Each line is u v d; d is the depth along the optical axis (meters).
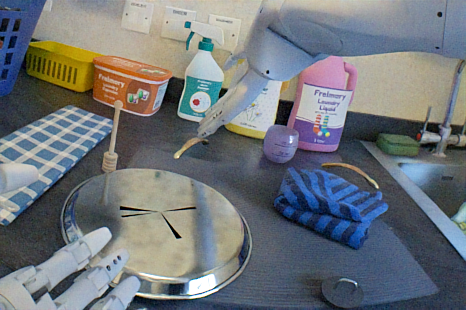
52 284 0.100
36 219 0.249
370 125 0.624
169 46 0.798
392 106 0.628
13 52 0.546
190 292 0.184
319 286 0.191
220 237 0.251
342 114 0.549
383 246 0.237
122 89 0.641
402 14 0.179
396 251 0.224
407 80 0.623
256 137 0.593
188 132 0.582
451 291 0.138
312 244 0.257
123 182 0.330
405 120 0.598
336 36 0.228
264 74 0.340
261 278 0.208
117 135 0.508
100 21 0.857
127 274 0.189
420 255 0.210
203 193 0.333
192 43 0.782
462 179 0.433
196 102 0.652
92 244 0.143
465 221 0.313
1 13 0.486
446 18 0.152
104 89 0.657
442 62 0.597
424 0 0.167
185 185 0.347
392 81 0.635
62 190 0.312
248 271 0.218
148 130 0.558
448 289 0.143
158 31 0.809
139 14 0.817
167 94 0.769
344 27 0.212
